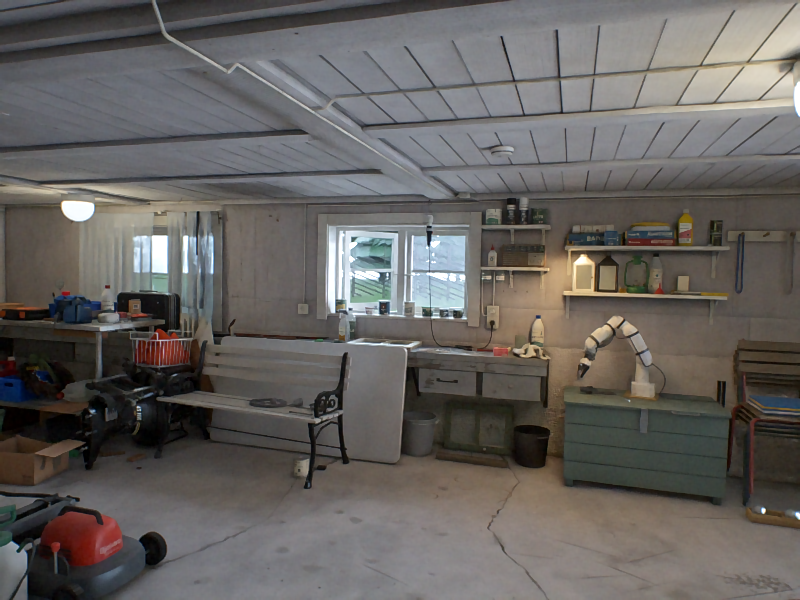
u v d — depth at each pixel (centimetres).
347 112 207.1
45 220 539.4
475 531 284.2
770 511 306.2
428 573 243.5
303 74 168.1
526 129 217.2
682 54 147.4
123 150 271.7
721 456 320.1
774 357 344.0
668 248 354.0
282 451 403.3
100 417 362.6
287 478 351.2
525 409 409.7
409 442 399.5
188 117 219.1
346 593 227.3
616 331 388.5
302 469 352.6
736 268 360.7
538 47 144.9
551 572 246.5
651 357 348.8
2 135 255.7
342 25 118.1
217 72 158.1
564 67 157.9
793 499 334.0
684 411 323.8
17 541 241.3
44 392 416.0
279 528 283.1
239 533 277.0
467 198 412.6
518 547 268.5
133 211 507.9
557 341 400.6
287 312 464.7
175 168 332.0
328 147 267.5
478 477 359.5
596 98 185.0
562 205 396.2
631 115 195.7
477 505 316.1
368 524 289.7
